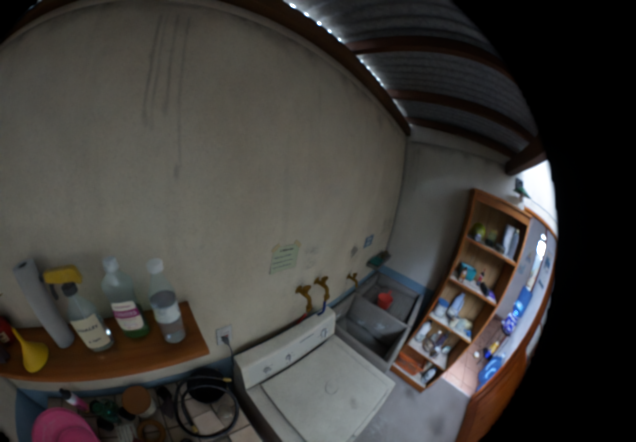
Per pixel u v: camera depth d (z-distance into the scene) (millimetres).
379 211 1107
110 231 351
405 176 1242
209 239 497
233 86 368
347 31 352
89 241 328
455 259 745
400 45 249
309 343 808
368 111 684
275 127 472
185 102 334
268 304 747
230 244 539
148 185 367
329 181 676
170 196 403
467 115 372
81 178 276
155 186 376
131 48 208
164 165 369
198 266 509
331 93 525
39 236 246
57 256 286
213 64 318
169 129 343
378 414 803
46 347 223
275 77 406
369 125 722
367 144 758
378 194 1008
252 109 418
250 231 559
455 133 606
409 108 800
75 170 262
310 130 539
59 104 180
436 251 1054
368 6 164
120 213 352
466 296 734
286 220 622
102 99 235
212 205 467
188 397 580
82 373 221
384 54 396
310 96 487
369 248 1217
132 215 369
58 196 255
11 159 146
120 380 488
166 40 236
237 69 350
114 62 207
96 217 323
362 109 652
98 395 444
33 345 184
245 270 606
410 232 1292
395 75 517
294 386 624
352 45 415
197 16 228
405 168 1221
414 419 569
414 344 1052
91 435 244
